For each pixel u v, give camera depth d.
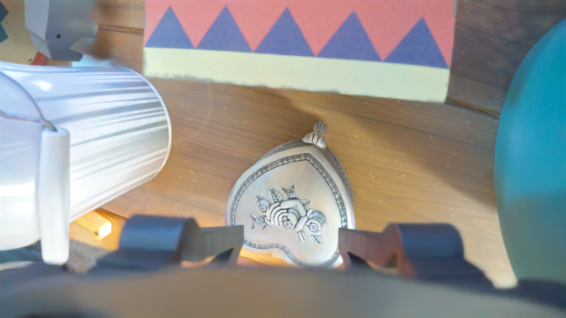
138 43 0.284
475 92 0.239
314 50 0.133
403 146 0.260
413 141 0.258
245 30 0.136
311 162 0.217
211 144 0.293
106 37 0.289
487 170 0.251
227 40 0.139
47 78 0.180
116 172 0.226
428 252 0.088
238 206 0.235
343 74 0.133
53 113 0.168
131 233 0.092
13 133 0.148
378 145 0.264
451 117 0.247
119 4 0.278
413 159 0.261
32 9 0.230
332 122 0.267
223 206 0.306
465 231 0.266
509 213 0.148
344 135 0.267
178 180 0.309
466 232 0.266
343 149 0.270
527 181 0.124
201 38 0.141
